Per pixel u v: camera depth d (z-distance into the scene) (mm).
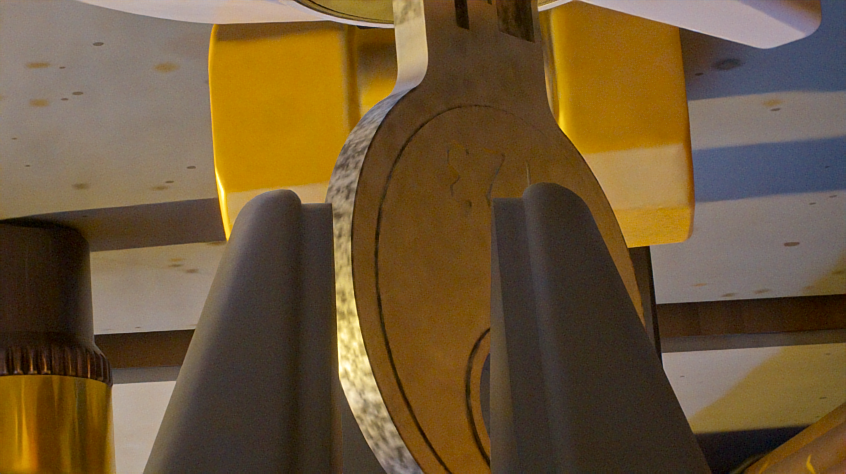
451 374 109
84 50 208
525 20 121
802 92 236
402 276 108
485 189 115
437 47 114
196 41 208
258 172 178
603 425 67
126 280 287
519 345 71
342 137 178
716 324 326
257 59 180
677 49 177
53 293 256
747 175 264
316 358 71
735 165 260
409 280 109
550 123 120
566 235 75
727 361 334
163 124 230
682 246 293
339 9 124
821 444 317
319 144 178
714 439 397
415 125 112
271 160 178
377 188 108
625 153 176
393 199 109
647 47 177
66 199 252
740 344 326
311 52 180
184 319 309
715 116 242
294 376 70
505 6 121
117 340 317
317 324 72
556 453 67
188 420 68
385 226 108
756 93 235
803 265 307
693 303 326
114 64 212
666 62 177
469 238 113
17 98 219
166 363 316
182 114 227
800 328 327
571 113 177
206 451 67
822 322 327
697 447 67
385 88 181
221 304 73
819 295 328
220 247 276
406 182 110
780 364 339
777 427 390
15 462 248
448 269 111
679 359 330
